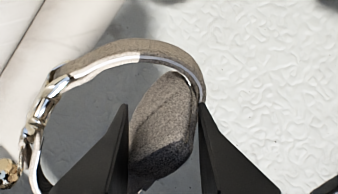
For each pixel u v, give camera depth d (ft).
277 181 1.367
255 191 0.730
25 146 1.043
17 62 1.555
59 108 1.537
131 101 1.455
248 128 1.362
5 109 1.606
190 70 0.977
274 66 1.305
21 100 1.580
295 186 1.354
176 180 1.463
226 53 1.338
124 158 0.887
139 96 1.444
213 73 1.361
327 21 1.241
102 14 1.432
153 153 0.872
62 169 1.580
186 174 1.449
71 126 1.537
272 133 1.344
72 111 1.525
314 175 1.332
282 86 1.309
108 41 1.439
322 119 1.295
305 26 1.260
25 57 1.542
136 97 1.448
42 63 1.528
